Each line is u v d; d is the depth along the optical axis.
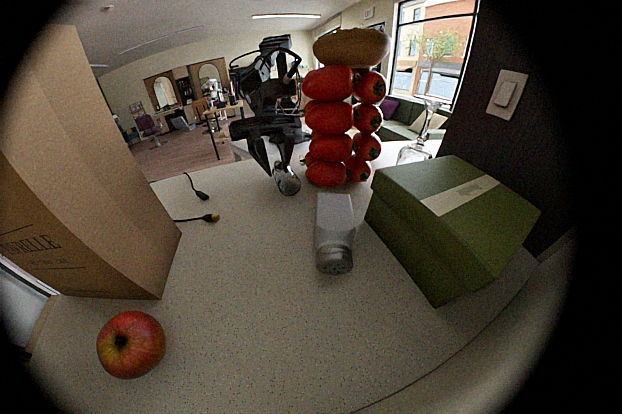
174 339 0.134
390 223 0.182
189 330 0.142
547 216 0.108
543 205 0.113
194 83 4.652
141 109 4.618
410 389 0.082
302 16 2.946
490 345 0.067
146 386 0.097
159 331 0.113
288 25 3.665
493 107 0.154
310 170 0.291
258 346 0.131
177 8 1.784
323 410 0.088
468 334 0.101
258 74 0.278
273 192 0.306
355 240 0.210
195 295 0.171
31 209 0.060
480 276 0.081
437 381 0.072
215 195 0.317
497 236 0.091
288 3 2.323
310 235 0.225
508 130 0.144
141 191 0.167
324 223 0.178
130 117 4.711
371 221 0.218
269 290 0.173
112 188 0.128
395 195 0.160
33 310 0.389
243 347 0.130
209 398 0.097
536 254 0.124
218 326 0.146
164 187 0.370
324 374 0.109
